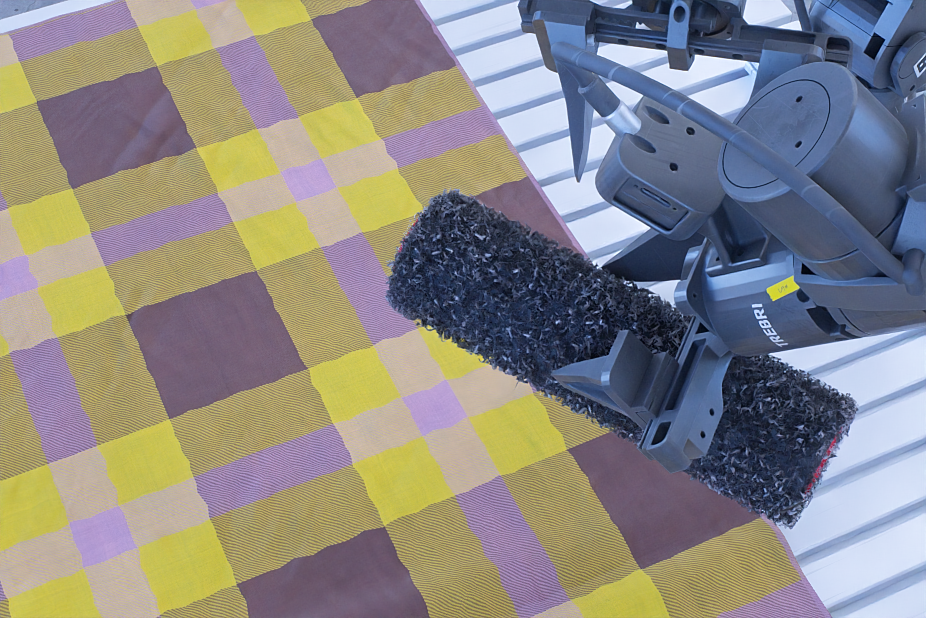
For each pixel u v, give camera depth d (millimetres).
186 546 970
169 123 1196
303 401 1037
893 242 567
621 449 1015
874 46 1056
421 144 1184
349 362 1057
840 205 544
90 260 1112
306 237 1126
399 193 1153
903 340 1087
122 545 970
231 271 1106
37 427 1024
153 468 1005
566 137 1190
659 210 621
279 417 1029
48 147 1180
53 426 1024
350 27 1264
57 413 1031
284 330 1074
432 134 1190
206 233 1128
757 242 639
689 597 944
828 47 790
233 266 1109
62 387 1044
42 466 1005
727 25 809
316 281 1101
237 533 975
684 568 953
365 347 1065
